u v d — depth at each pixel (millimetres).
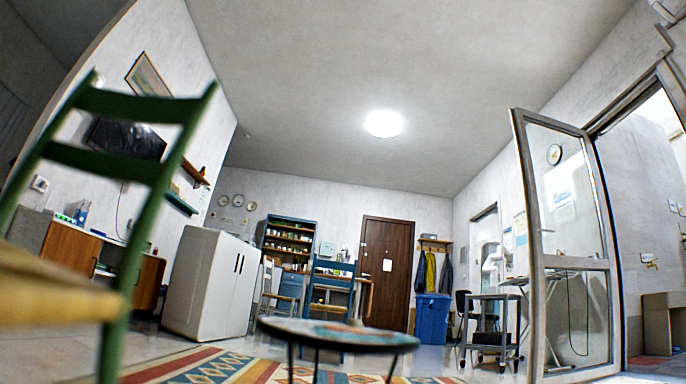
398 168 4749
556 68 2257
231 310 2119
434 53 2467
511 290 2991
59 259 962
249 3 2134
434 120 3426
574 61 2111
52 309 159
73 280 248
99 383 233
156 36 1862
